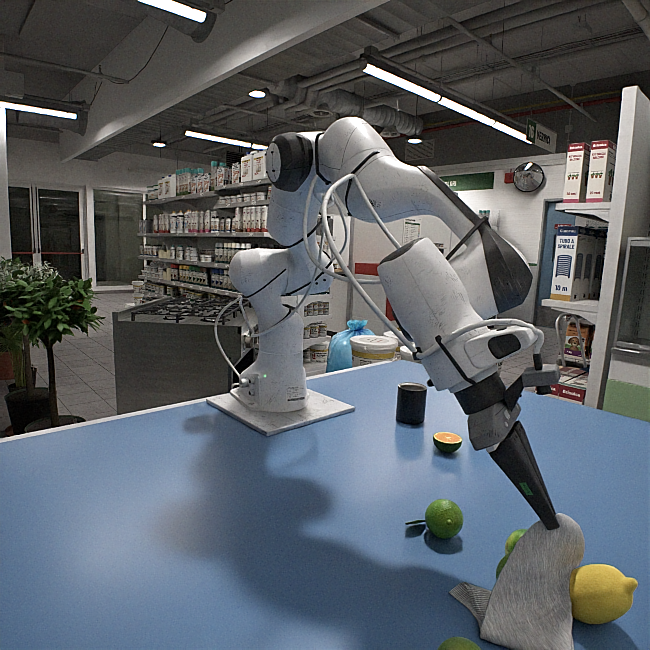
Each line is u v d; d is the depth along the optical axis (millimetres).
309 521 683
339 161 708
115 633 460
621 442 1011
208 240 5357
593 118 7343
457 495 771
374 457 907
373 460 893
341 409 1142
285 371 1104
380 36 3839
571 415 1183
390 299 551
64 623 467
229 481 790
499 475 846
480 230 602
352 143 702
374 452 929
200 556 592
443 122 9611
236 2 4368
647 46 6066
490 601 497
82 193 10684
